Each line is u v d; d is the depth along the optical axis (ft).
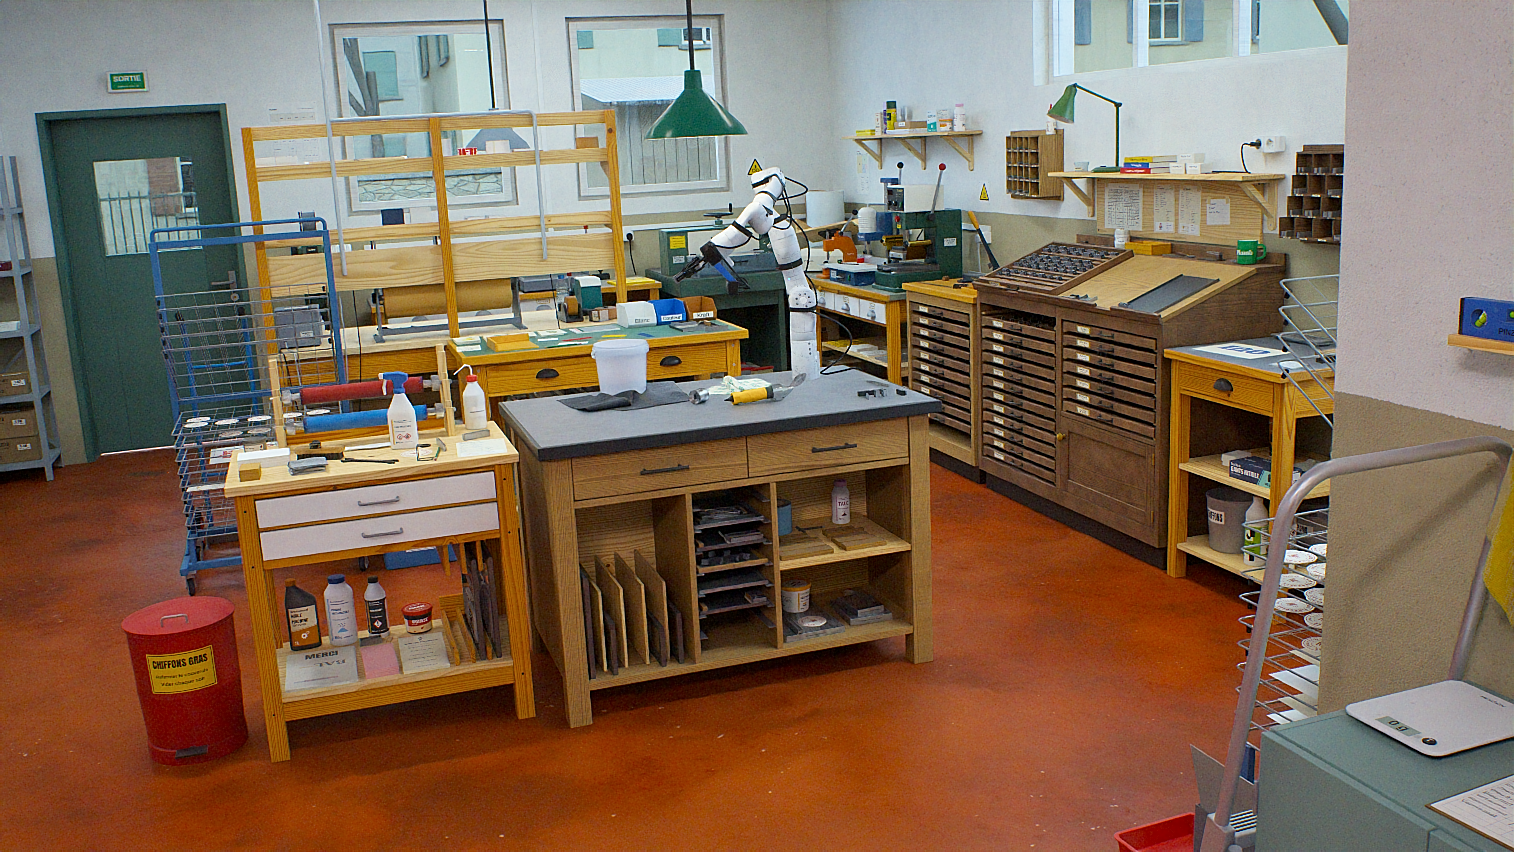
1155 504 16.751
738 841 10.897
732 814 11.345
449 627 13.921
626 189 29.261
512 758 12.600
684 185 29.672
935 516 19.873
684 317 20.550
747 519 13.546
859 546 14.025
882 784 11.739
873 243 28.861
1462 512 6.350
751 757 12.388
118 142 26.153
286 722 13.639
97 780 12.483
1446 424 6.385
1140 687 13.465
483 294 20.619
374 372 20.053
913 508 14.002
